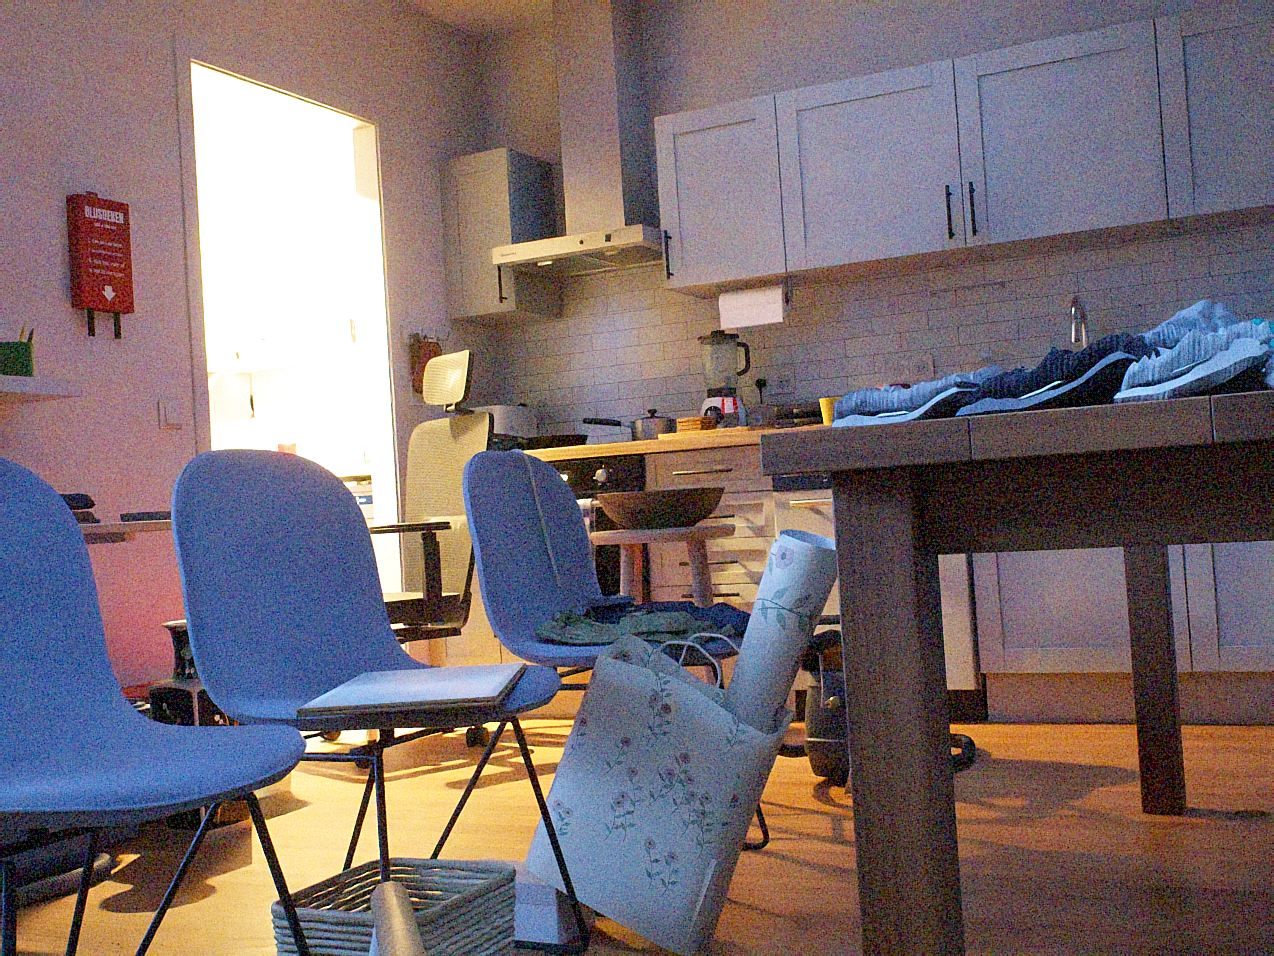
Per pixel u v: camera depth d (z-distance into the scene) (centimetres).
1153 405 120.2
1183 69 420.7
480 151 565.6
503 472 280.5
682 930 222.2
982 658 423.8
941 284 487.1
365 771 410.6
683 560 468.1
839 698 347.2
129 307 391.5
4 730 169.3
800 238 474.1
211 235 631.7
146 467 399.0
